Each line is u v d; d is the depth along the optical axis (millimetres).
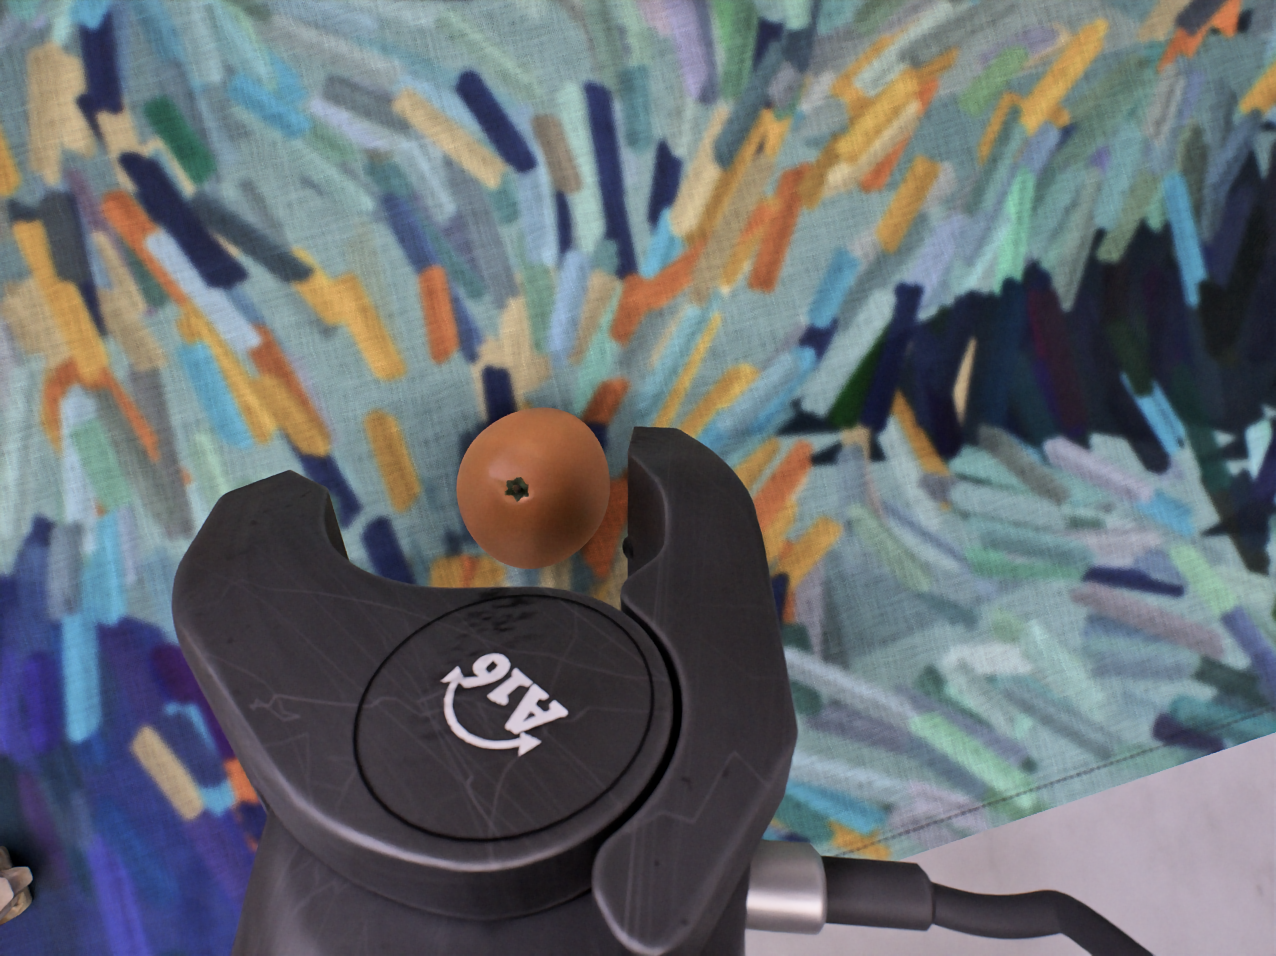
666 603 95
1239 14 253
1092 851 240
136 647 217
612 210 233
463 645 87
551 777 71
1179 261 248
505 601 95
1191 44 251
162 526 219
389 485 225
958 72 244
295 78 227
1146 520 244
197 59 225
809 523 235
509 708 79
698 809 68
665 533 110
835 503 236
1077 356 244
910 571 237
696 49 237
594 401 231
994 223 243
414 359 227
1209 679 244
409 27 230
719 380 234
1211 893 243
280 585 98
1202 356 248
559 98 233
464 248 229
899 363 239
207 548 111
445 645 87
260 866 75
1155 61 250
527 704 79
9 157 219
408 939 67
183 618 93
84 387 219
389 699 80
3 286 218
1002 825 238
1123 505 244
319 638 88
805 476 235
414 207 228
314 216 226
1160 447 245
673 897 60
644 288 233
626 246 233
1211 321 248
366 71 229
